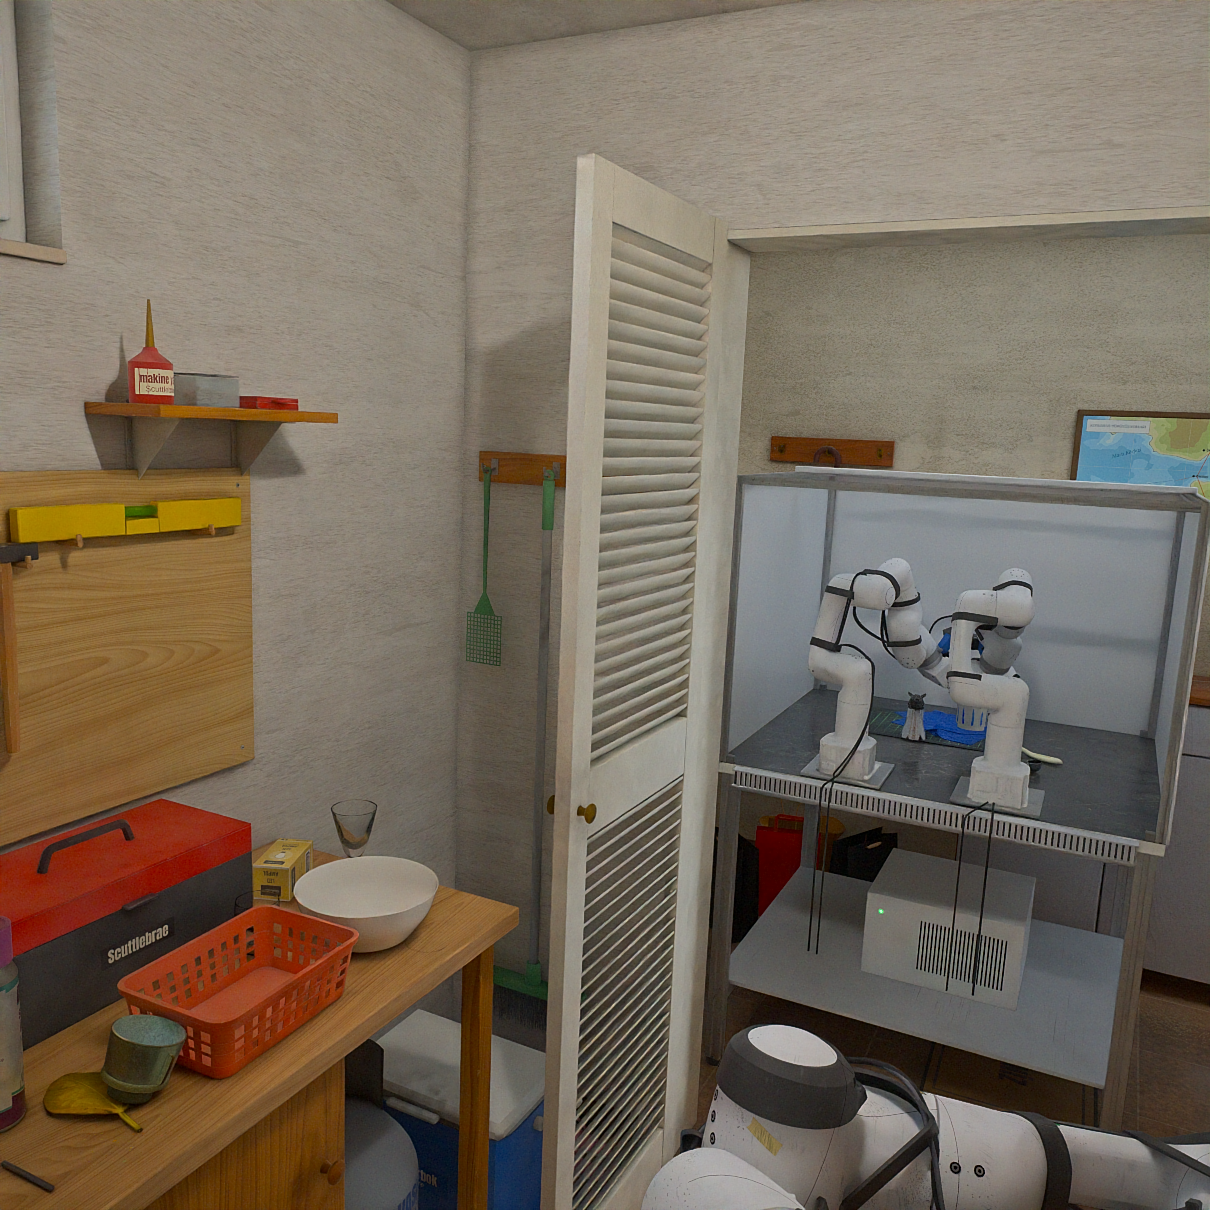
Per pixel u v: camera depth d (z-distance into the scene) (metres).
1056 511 3.040
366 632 2.167
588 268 1.565
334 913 1.662
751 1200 0.656
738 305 2.157
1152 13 1.684
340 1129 1.426
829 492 3.310
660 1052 2.248
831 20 1.911
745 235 2.036
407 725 2.331
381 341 2.106
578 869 1.758
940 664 2.691
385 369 2.127
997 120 1.807
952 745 2.832
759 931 3.015
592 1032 2.449
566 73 2.163
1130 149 1.722
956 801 2.378
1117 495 2.963
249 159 1.754
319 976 1.486
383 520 2.176
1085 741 2.933
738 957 2.859
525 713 2.418
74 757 1.566
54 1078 1.254
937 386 3.568
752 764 2.603
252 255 1.783
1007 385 3.467
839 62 1.914
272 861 1.746
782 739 2.830
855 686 2.504
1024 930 2.608
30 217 1.497
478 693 2.472
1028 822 2.289
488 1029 1.800
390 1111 2.085
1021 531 3.090
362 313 2.047
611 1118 2.012
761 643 2.843
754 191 2.016
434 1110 2.034
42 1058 1.292
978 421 3.523
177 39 1.604
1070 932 3.090
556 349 2.258
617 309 1.670
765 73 1.978
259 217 1.788
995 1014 2.627
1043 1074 2.762
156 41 1.571
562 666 1.677
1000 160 1.813
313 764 2.067
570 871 1.732
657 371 1.814
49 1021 1.332
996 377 3.479
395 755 2.304
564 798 1.708
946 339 3.535
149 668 1.670
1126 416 3.305
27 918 1.287
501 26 2.110
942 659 2.701
